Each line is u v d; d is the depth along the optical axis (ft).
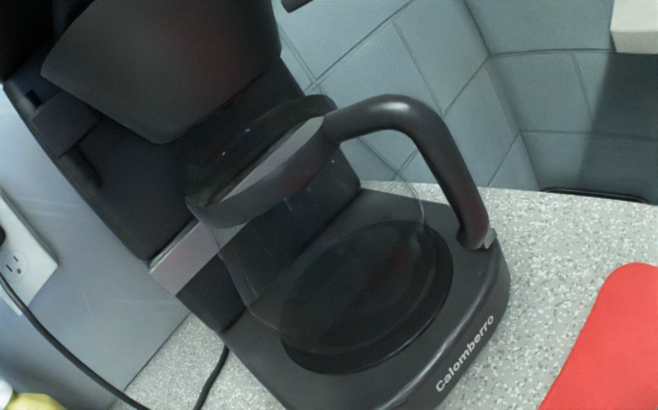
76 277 1.352
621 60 1.959
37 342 1.262
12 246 1.072
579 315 0.784
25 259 1.105
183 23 0.515
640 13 1.172
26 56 0.736
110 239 1.420
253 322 1.140
